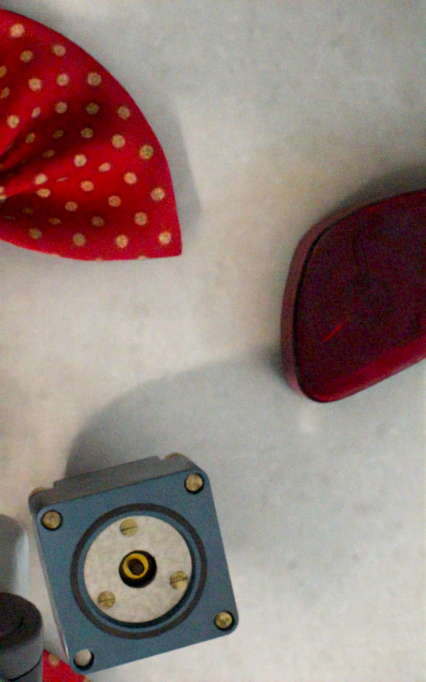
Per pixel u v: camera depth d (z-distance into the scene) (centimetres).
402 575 36.7
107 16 33.8
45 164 32.4
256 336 35.3
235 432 35.4
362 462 36.2
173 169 34.4
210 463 35.3
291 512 35.9
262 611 36.0
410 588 36.8
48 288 34.1
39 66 32.5
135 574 31.5
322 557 36.2
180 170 34.5
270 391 35.5
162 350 34.8
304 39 34.8
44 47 32.7
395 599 36.7
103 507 31.0
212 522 31.5
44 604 34.8
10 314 33.9
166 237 33.6
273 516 35.8
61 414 34.4
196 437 35.2
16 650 19.0
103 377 34.6
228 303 35.1
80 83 33.1
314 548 36.1
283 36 34.7
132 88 34.0
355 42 35.1
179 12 34.1
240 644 36.0
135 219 33.4
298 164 35.1
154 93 34.2
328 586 36.3
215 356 35.1
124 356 34.6
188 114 34.4
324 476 36.0
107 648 31.3
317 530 36.1
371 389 36.1
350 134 35.3
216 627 31.9
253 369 35.3
